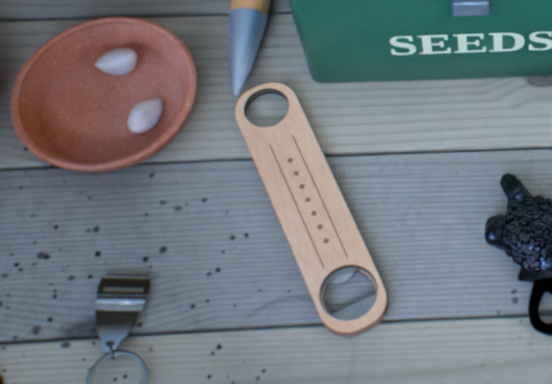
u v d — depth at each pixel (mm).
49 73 767
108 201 733
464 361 683
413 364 682
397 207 731
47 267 712
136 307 696
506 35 728
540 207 709
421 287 705
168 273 710
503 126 759
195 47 789
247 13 775
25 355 686
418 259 714
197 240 720
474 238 720
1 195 736
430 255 715
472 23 715
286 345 688
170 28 796
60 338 694
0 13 802
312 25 710
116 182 740
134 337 692
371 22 709
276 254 715
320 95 771
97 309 694
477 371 680
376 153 753
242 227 724
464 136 756
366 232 722
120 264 713
